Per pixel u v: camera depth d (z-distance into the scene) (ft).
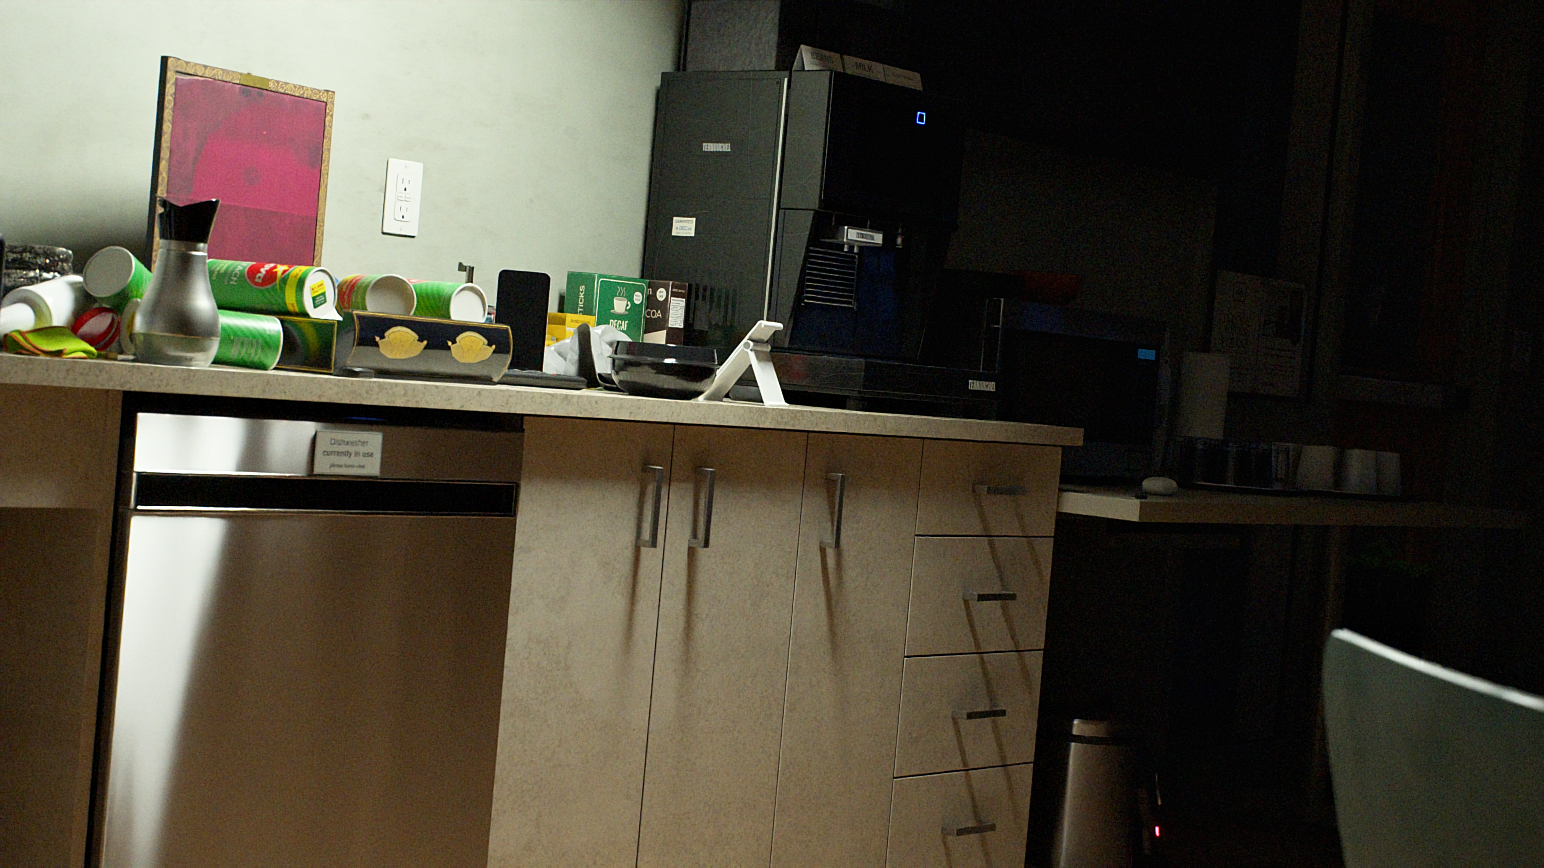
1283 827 18.151
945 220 13.902
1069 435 13.713
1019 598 13.612
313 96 11.409
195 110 10.774
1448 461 22.754
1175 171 17.575
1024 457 13.535
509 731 10.766
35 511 9.373
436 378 10.660
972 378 13.528
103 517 9.124
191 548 9.351
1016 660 13.640
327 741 9.928
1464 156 22.554
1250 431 19.245
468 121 12.958
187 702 9.397
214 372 9.343
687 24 13.806
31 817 9.314
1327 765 17.655
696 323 13.602
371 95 12.456
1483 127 22.654
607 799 11.268
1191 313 18.488
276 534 9.647
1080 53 16.559
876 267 13.835
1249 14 18.151
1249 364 19.386
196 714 9.433
